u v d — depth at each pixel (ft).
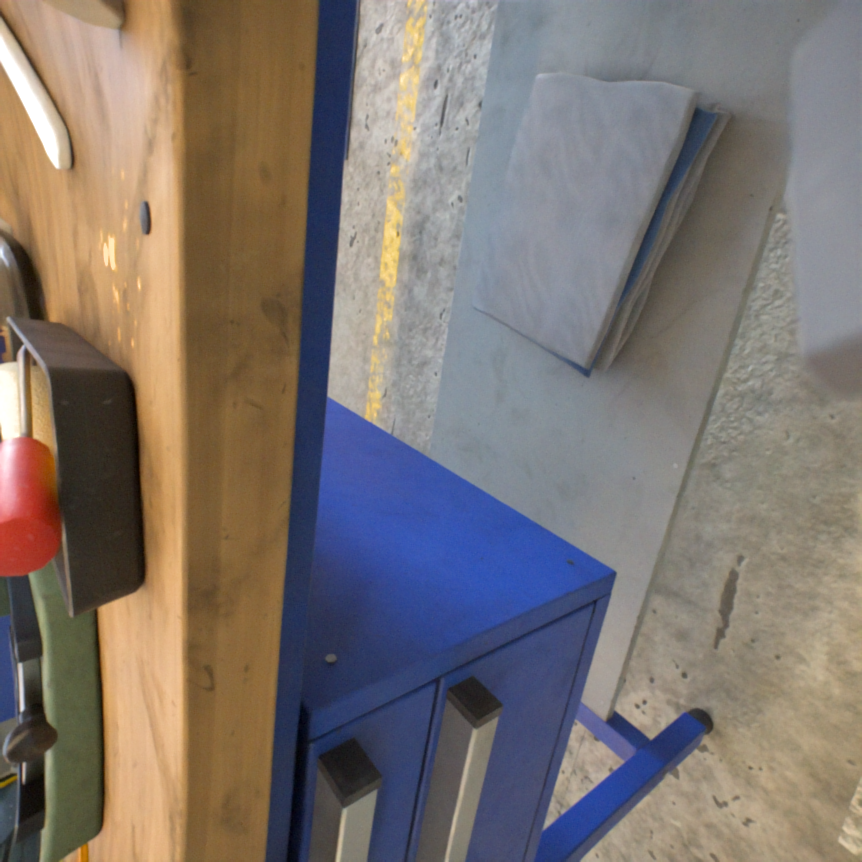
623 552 2.820
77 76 0.732
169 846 0.820
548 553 1.669
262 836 0.875
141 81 0.534
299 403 0.796
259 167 0.531
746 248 2.239
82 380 0.653
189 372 0.557
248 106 0.508
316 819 1.117
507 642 1.390
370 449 2.250
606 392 2.793
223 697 0.729
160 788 0.848
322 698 1.052
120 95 0.596
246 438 0.620
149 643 0.803
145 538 0.748
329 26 0.650
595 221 2.459
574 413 2.954
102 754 1.337
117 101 0.609
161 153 0.514
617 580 2.866
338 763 1.064
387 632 1.244
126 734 1.061
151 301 0.596
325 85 0.669
